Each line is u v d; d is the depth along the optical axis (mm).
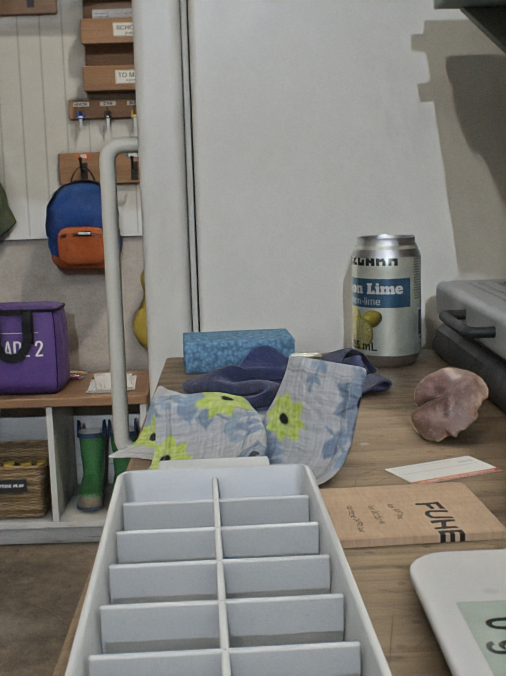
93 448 3129
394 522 519
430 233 1066
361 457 654
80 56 3147
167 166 1050
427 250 1068
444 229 1065
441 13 1030
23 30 3131
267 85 1038
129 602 414
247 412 648
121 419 1119
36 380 2939
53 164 3199
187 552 454
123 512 491
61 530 3023
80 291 3279
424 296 1076
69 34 3135
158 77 1035
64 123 3179
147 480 531
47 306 2922
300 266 1069
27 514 3020
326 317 1078
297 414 635
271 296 1073
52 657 2303
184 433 654
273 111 1043
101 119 3179
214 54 1032
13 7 3102
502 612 377
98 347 3310
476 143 1051
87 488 3091
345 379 622
